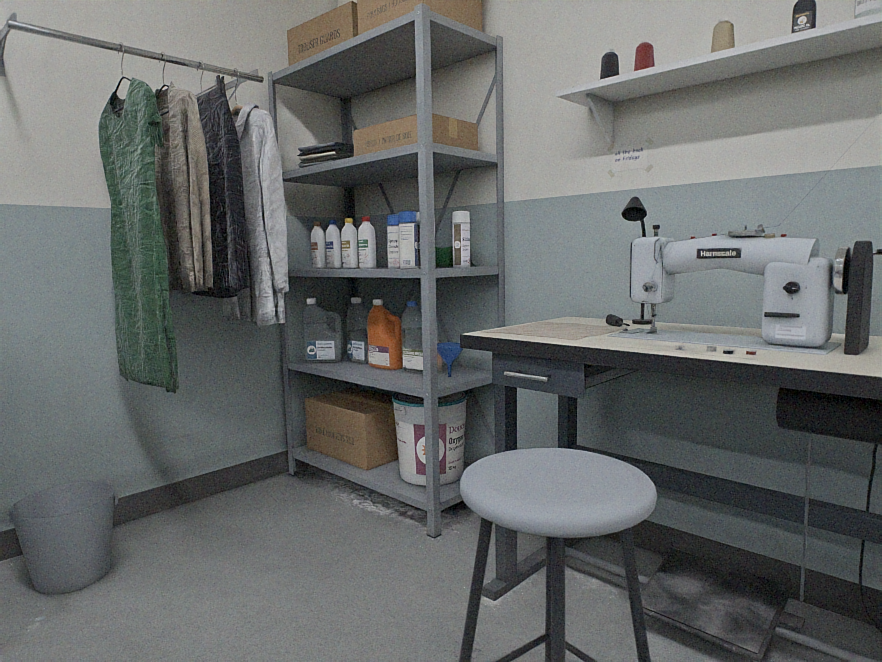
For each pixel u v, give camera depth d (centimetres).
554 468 102.0
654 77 160.7
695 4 166.8
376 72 238.8
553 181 205.6
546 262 211.2
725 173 166.3
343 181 260.3
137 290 196.8
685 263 140.7
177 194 188.5
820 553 159.5
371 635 153.2
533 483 95.5
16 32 187.6
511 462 105.4
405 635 153.0
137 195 181.6
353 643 150.1
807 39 133.0
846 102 144.8
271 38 253.2
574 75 195.6
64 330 204.1
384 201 268.1
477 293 235.3
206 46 233.0
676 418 183.9
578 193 199.3
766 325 128.7
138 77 215.5
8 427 194.0
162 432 231.6
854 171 145.2
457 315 244.1
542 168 208.1
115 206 199.9
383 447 246.3
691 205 173.8
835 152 147.6
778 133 155.9
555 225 206.9
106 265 212.4
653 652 144.1
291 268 269.0
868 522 136.5
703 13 165.6
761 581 152.4
